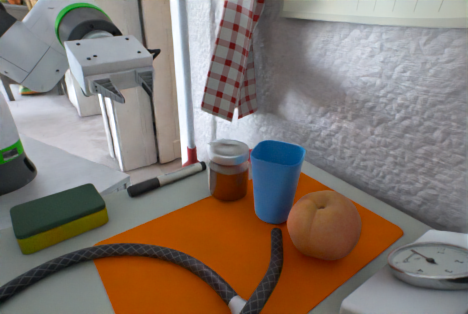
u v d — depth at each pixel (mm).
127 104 1802
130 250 347
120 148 1890
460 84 376
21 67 600
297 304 303
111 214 422
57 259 333
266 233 391
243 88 638
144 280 325
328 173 530
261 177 370
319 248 318
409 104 427
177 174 491
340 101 514
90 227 391
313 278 331
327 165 573
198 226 400
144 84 492
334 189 486
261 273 335
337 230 310
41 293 315
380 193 498
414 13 382
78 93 2708
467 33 361
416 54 404
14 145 672
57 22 547
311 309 300
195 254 358
